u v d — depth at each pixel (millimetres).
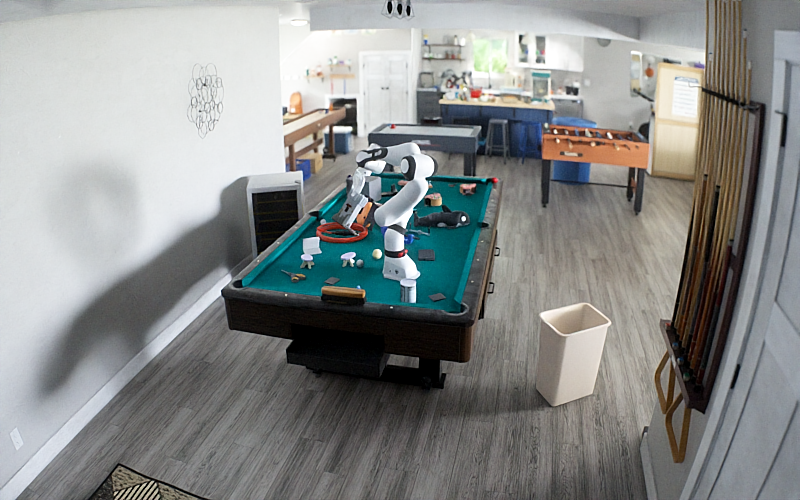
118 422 2911
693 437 1900
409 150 2816
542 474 2625
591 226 6063
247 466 2689
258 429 2982
